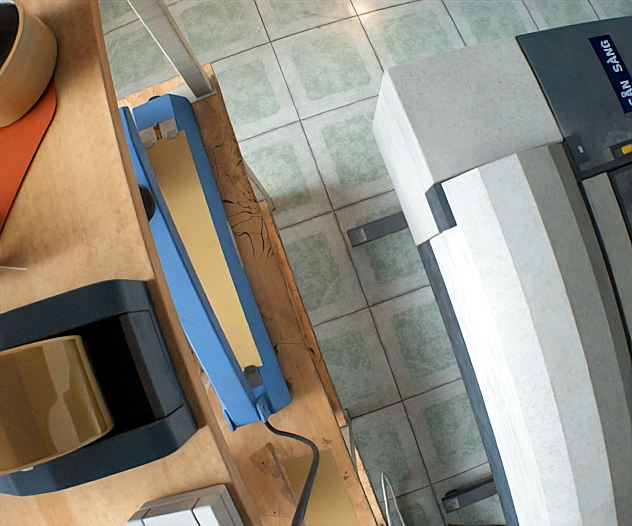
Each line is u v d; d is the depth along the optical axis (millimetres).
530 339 503
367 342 1493
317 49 1552
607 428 483
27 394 172
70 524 268
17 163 282
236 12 1566
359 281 1505
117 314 230
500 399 553
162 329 275
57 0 291
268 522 636
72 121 284
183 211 596
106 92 285
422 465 1466
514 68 548
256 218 662
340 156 1528
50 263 279
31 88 267
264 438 644
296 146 1532
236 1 1569
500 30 1551
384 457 1470
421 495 1460
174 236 470
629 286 530
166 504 251
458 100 546
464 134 544
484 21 1554
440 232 583
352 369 1489
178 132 603
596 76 547
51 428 175
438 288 707
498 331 524
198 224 595
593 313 495
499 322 522
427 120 545
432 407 1478
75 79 286
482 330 551
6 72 236
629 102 544
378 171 1524
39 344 185
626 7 1557
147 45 1563
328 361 1491
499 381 546
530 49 550
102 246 279
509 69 548
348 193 1521
